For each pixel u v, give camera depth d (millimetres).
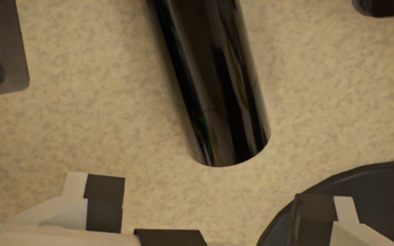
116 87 399
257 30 398
